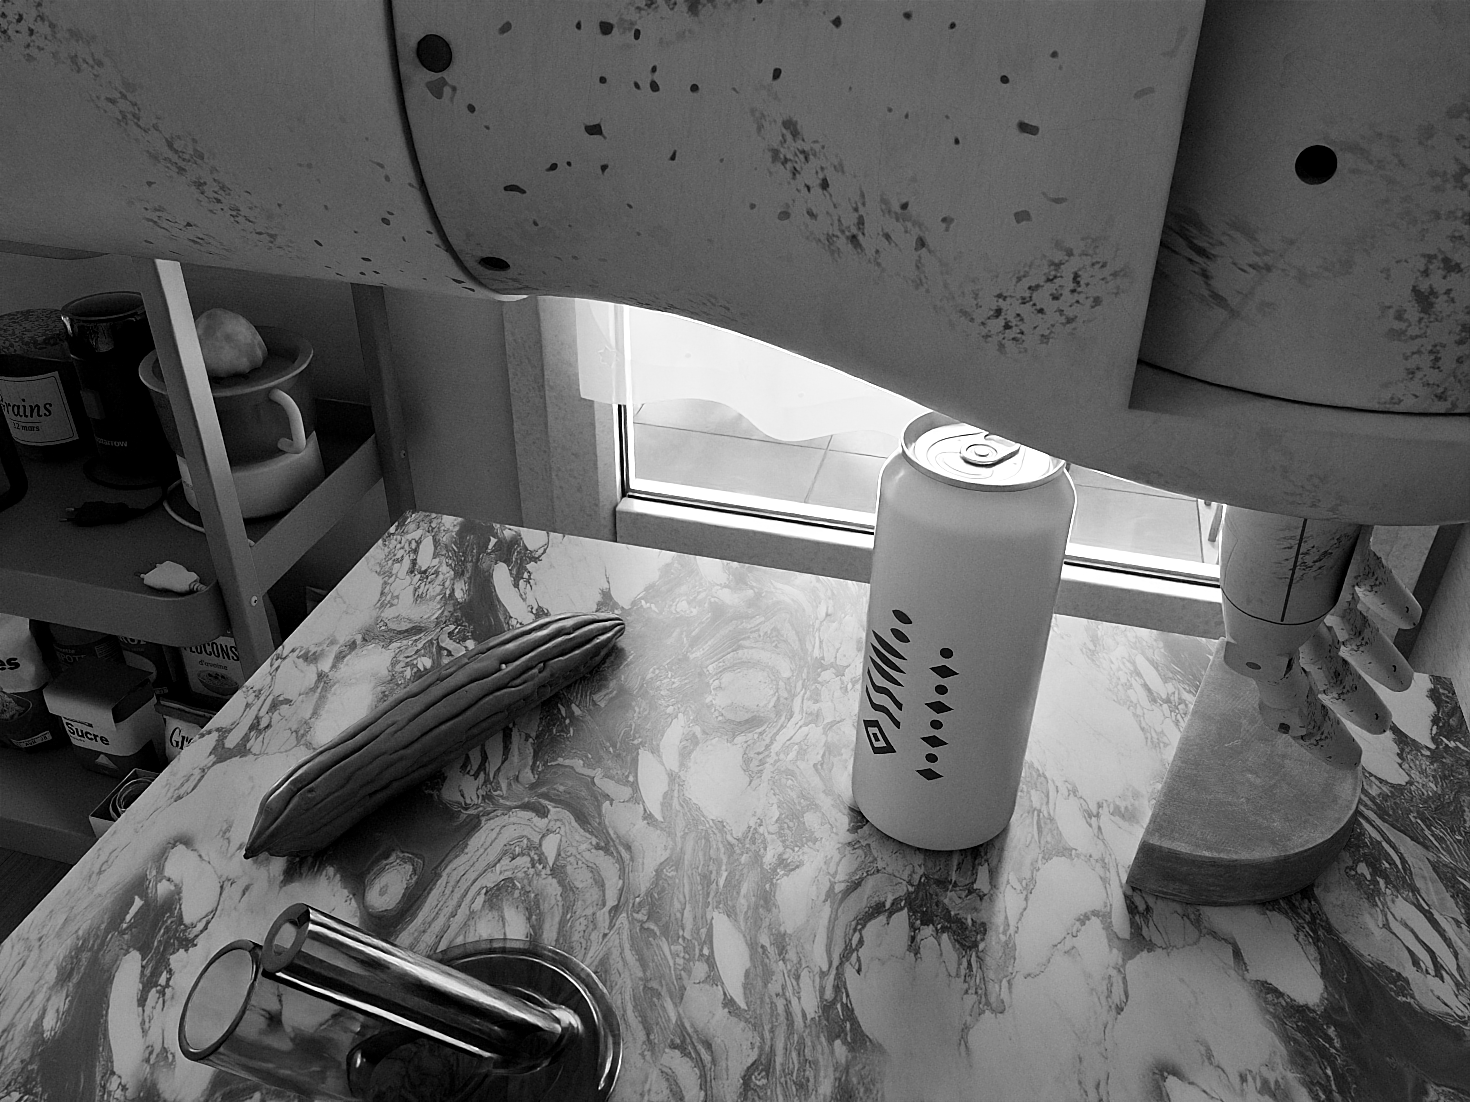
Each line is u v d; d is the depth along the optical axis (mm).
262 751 517
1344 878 468
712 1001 418
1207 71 129
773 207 137
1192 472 140
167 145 148
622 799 497
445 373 1343
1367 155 123
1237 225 133
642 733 530
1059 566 412
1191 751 483
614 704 546
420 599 610
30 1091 387
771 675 564
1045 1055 403
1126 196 125
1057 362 136
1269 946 441
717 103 133
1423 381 133
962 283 135
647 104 135
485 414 1359
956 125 127
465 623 594
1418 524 140
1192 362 142
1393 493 134
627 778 507
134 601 1057
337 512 1247
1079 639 591
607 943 438
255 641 1104
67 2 140
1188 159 134
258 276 1338
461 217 150
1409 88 119
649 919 447
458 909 449
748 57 129
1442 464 131
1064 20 119
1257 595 303
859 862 471
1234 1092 393
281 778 464
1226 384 140
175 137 147
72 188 159
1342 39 119
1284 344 135
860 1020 413
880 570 423
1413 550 1147
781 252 141
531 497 1385
